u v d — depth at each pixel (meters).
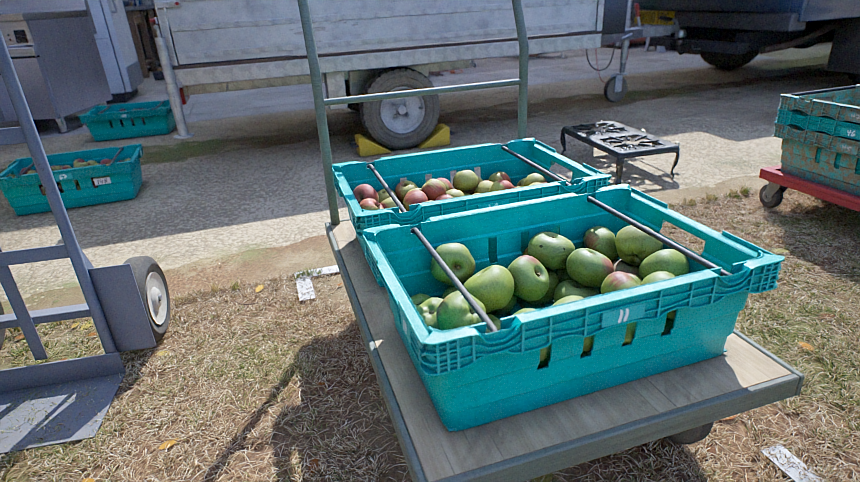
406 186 1.439
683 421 0.825
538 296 1.006
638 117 3.761
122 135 3.969
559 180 1.257
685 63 5.962
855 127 1.778
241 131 3.996
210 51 2.717
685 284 0.783
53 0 4.535
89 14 4.609
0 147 3.934
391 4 2.895
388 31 2.945
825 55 5.975
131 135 3.984
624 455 1.085
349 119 4.185
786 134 2.015
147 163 3.312
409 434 0.810
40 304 1.776
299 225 2.280
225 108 4.899
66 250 1.268
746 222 2.086
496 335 0.713
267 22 2.744
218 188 2.798
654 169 2.708
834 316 1.478
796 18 3.570
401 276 1.057
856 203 1.810
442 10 2.983
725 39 5.275
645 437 0.812
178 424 1.228
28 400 1.327
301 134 3.805
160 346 1.512
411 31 2.982
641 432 0.804
